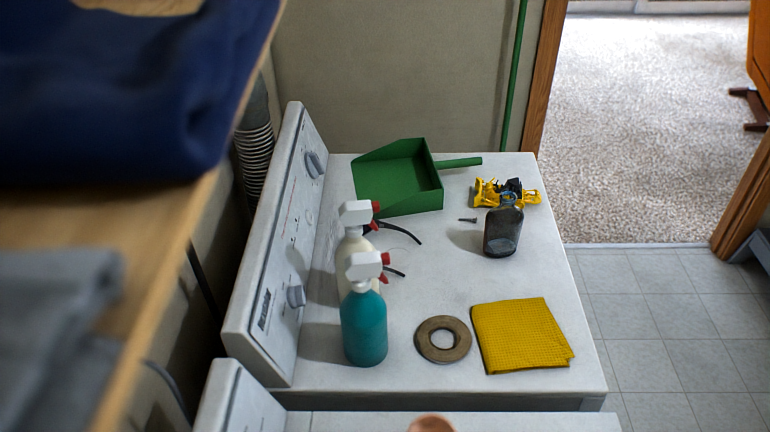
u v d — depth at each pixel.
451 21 1.740
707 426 1.864
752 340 2.116
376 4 1.708
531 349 1.030
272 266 1.031
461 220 1.318
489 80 1.876
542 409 1.023
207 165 0.386
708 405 1.921
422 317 1.105
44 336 0.239
